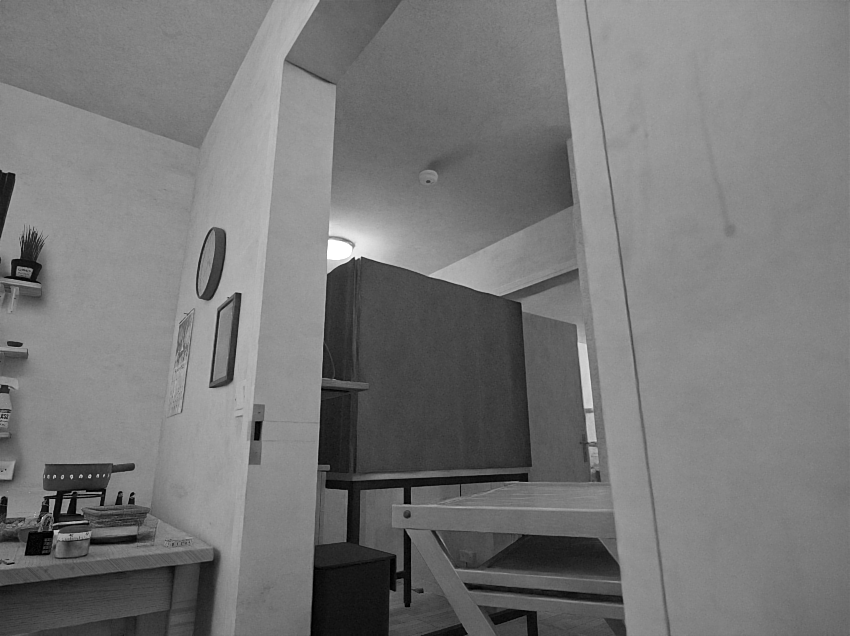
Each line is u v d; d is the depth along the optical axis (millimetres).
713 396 267
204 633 1170
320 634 1264
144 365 2084
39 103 2062
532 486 1660
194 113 2202
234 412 1225
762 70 264
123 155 2225
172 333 2181
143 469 1994
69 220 2034
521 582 828
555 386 3831
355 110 2201
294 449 1138
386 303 2249
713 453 263
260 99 1577
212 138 2190
